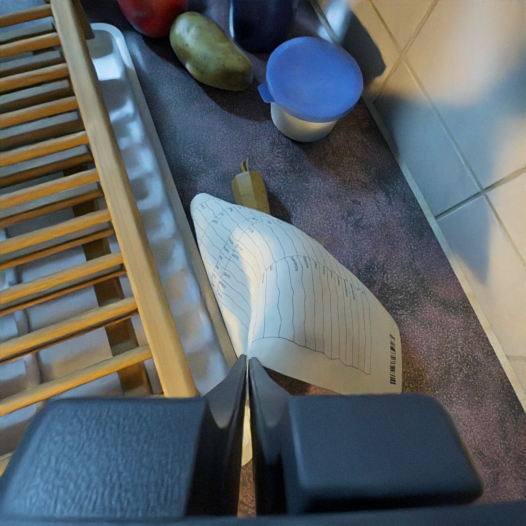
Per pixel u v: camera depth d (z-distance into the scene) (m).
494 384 0.288
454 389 0.283
